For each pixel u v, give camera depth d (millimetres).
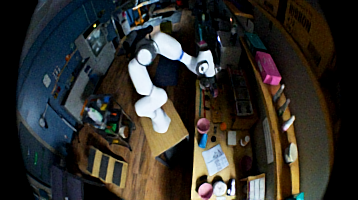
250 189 545
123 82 2741
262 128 719
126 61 3226
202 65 721
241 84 980
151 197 1408
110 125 1470
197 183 816
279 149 322
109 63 3177
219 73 1237
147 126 1099
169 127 1064
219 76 1273
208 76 819
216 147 931
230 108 1103
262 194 493
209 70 782
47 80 1098
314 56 99
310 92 208
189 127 1911
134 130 2018
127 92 2532
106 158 1450
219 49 1117
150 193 1441
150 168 1647
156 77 2597
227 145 916
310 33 90
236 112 856
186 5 5475
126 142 1771
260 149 712
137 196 1420
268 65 485
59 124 1577
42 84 922
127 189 1480
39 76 775
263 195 486
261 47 573
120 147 1875
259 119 782
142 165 1681
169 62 2798
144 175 1595
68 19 1386
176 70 2613
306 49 133
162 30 3448
